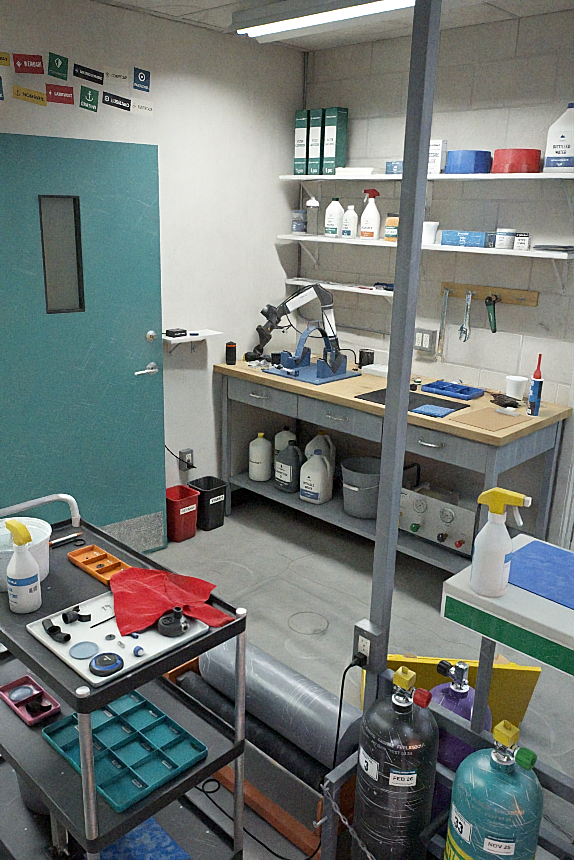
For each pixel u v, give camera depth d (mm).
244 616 1681
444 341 3794
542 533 3541
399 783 1626
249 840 2129
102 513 3593
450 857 1554
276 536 4080
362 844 1729
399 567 3767
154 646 1589
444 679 2340
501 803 1445
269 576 3640
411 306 1594
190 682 2457
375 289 3900
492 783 1467
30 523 1933
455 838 1528
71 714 1861
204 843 1936
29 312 3119
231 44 3676
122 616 1686
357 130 3910
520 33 3210
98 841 1505
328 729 2053
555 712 2709
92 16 3125
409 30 3479
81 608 1729
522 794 1454
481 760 1521
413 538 3528
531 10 3074
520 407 3347
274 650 3038
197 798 2273
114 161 3178
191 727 1858
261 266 4178
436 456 3184
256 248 4118
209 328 4004
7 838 1935
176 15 3318
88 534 2120
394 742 1610
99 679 1475
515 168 3130
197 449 4148
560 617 1358
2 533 1923
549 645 1336
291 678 2226
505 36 3259
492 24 3289
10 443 3215
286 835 2119
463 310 3680
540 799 1475
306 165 4008
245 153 3903
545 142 3229
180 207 3681
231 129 3799
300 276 4406
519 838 1452
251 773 2379
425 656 3025
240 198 3950
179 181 3640
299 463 4009
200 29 3525
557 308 3340
